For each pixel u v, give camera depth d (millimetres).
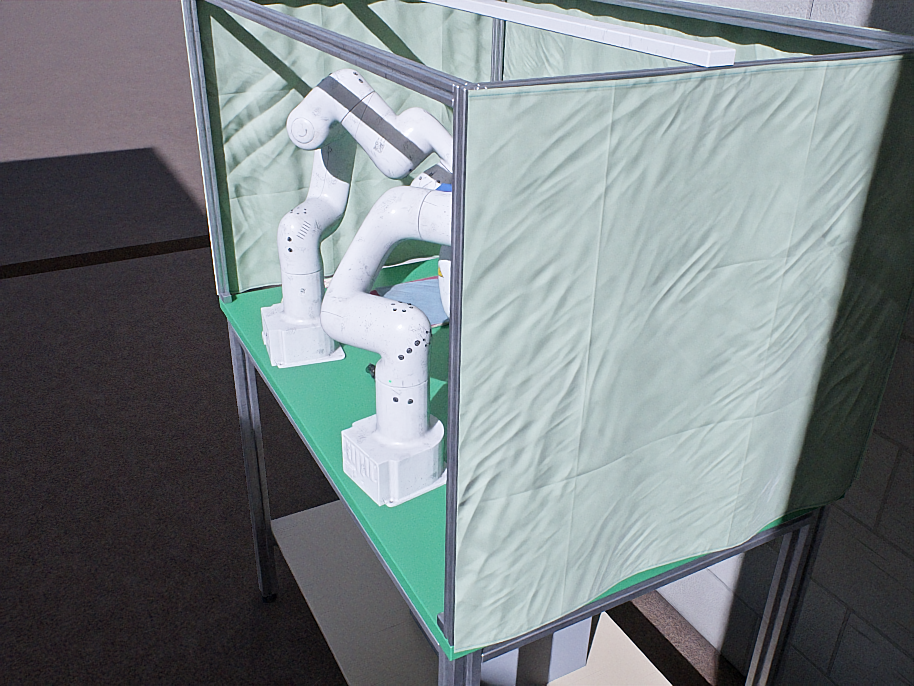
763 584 1912
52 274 4105
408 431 1217
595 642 1824
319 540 2095
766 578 1899
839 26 1127
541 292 806
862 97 907
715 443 1057
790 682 1900
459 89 703
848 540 1670
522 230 766
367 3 1743
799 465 1181
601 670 1758
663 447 1018
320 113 1380
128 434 2903
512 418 859
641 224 827
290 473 2727
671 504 1075
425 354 1174
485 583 949
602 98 742
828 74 868
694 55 816
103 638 2105
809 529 1312
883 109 937
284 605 2217
